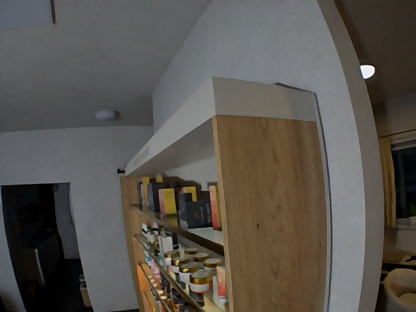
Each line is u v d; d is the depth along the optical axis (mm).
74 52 1342
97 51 1407
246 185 449
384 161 2838
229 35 960
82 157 3115
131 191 2059
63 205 5824
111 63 1613
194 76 1338
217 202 666
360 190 473
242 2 840
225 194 429
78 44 1265
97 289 2913
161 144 812
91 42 1284
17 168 2665
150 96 2414
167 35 1378
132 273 3118
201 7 1130
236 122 458
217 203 666
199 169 1252
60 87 1802
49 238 4669
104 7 990
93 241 3020
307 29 570
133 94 2294
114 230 3171
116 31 1235
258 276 436
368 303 456
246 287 423
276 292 450
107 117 2670
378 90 2470
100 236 3074
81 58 1442
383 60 1657
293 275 473
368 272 455
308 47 581
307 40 579
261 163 469
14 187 3661
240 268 423
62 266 5074
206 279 786
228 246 419
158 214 2131
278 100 512
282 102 516
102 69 1674
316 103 569
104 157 3250
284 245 471
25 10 767
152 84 2122
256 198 455
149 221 2088
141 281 1970
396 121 2756
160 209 1246
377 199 490
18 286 2386
